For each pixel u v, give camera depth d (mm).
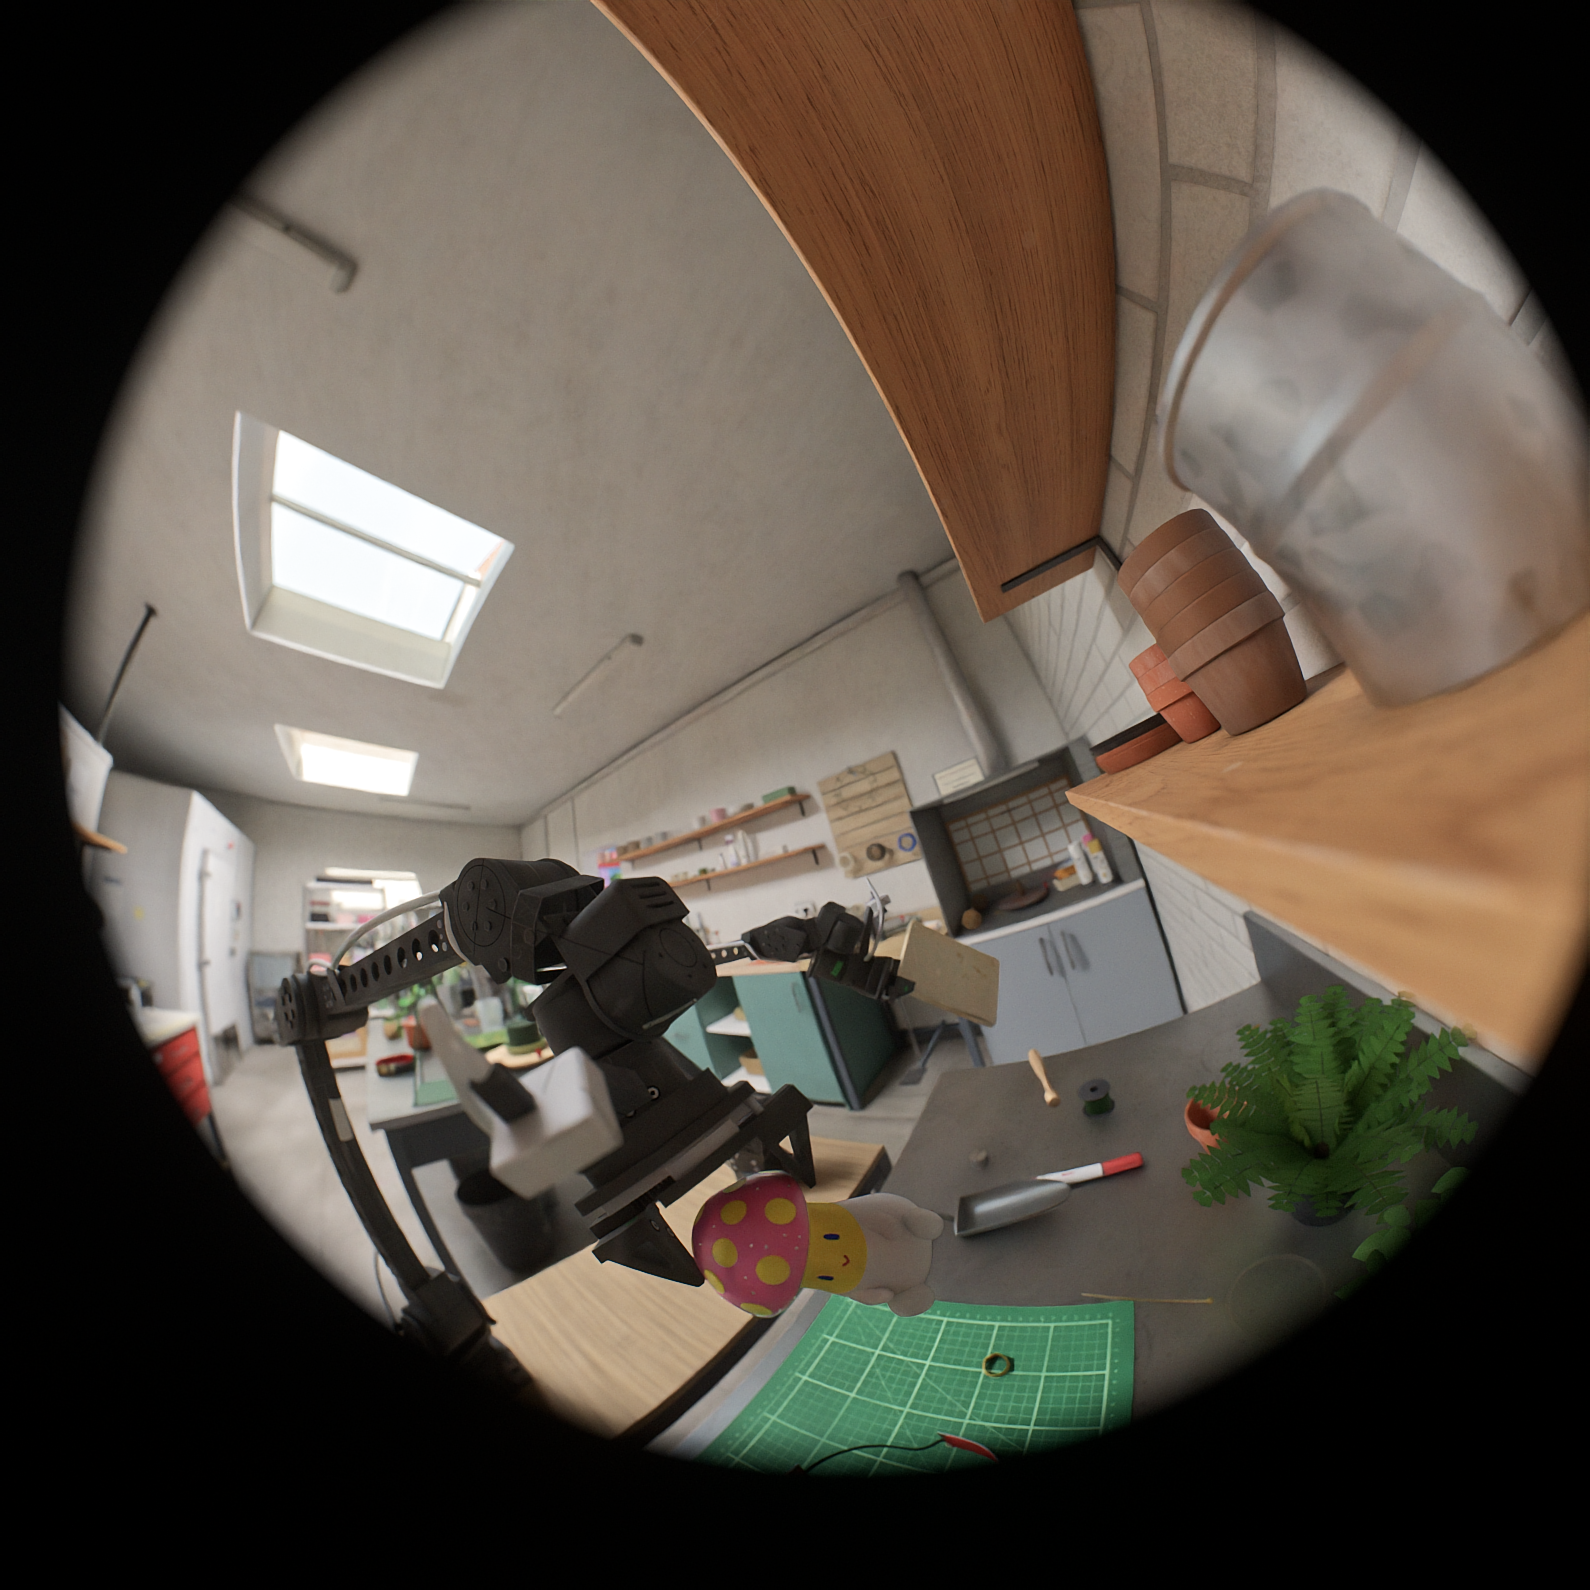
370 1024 665
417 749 2324
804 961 1661
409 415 692
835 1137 1115
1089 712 1214
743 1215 79
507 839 4847
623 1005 132
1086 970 1144
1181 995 974
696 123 371
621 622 2121
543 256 545
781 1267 57
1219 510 95
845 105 75
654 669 2671
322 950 1647
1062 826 1744
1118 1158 197
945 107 77
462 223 335
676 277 772
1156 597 208
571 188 412
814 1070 1429
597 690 2644
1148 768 291
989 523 445
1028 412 304
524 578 1555
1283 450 54
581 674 2405
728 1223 75
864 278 177
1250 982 411
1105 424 329
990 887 1819
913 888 2164
